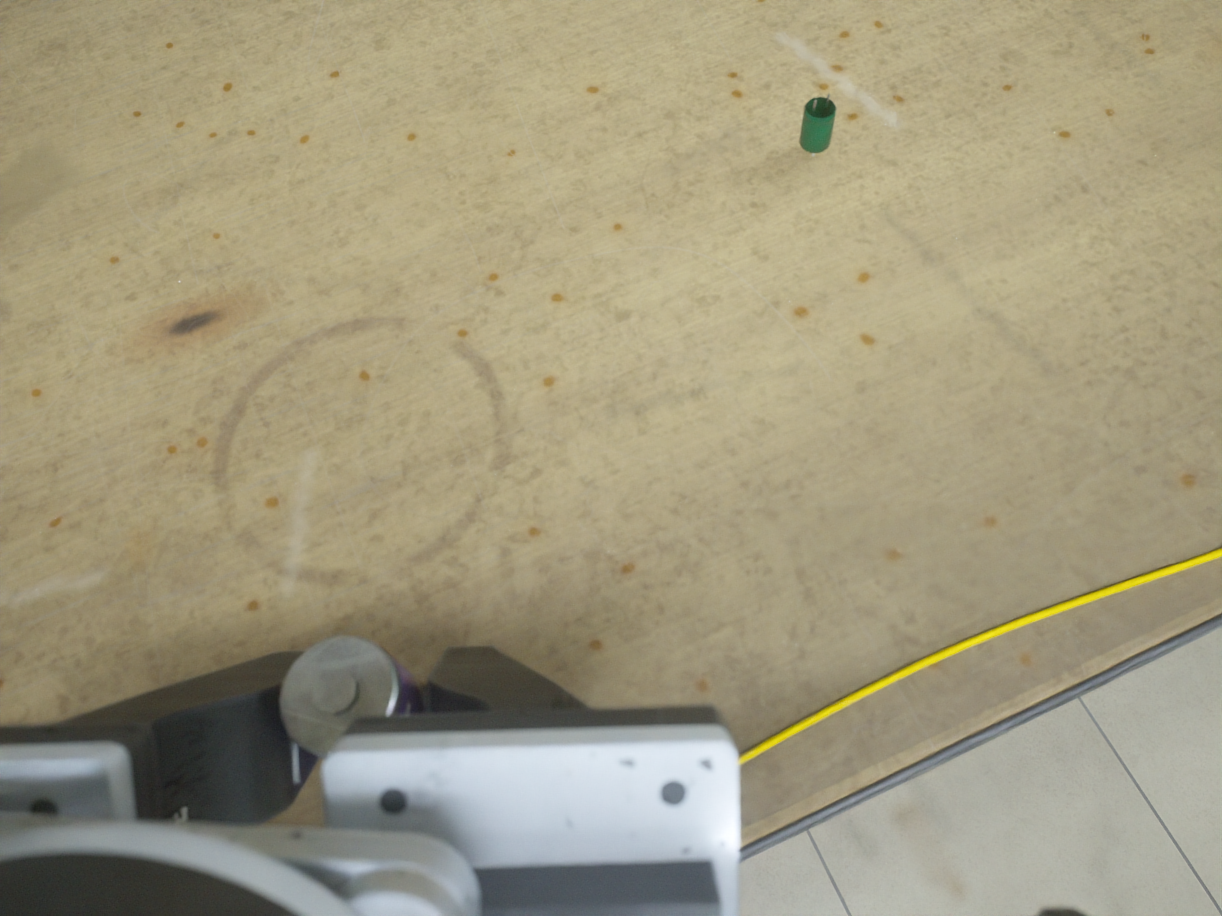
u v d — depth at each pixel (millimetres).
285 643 216
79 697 213
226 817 145
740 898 864
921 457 226
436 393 242
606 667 208
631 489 227
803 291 248
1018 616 208
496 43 296
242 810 146
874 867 868
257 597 221
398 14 305
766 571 216
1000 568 212
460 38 298
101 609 222
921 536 217
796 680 205
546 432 235
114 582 225
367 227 267
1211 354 233
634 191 267
